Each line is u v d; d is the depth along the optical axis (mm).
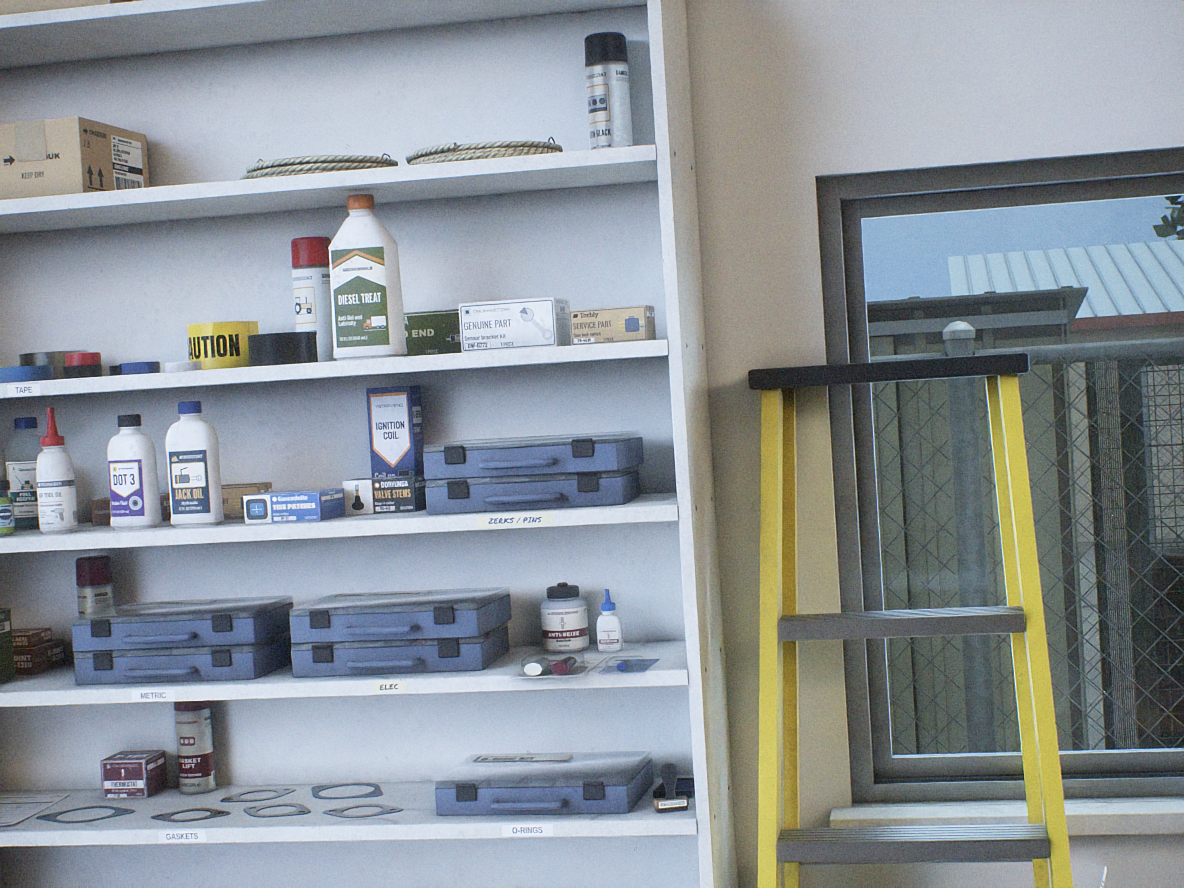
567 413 2928
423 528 2670
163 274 3038
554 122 2913
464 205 2944
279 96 2991
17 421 2975
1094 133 2776
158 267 3039
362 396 2986
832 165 2846
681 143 2721
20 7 2766
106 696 2768
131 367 2791
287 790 2974
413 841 3001
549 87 2912
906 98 2822
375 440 2907
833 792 2884
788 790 2739
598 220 2907
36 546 2778
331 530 2695
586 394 2921
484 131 2934
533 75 2916
